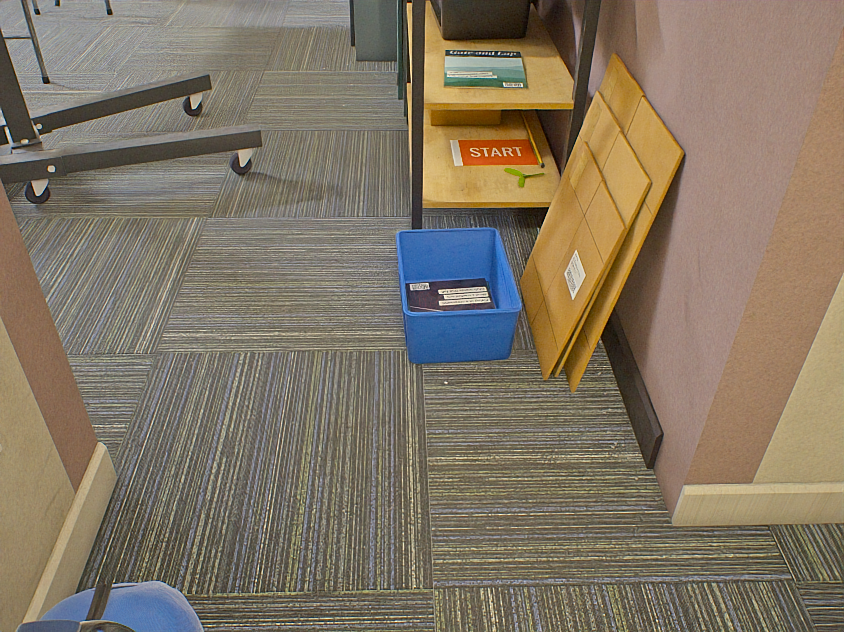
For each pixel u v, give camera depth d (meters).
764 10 0.993
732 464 1.262
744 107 1.053
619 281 1.439
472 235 1.871
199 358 1.690
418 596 1.227
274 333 1.764
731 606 1.219
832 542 1.319
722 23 1.121
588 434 1.518
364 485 1.408
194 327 1.778
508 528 1.335
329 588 1.237
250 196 2.288
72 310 1.825
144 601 0.958
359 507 1.368
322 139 2.618
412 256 1.891
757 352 1.108
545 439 1.506
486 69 1.951
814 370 1.134
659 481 1.412
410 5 2.428
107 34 3.507
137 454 1.463
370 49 3.224
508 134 2.287
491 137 2.268
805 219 0.969
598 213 1.531
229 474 1.426
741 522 1.342
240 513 1.354
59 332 1.758
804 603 1.227
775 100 0.967
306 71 3.148
